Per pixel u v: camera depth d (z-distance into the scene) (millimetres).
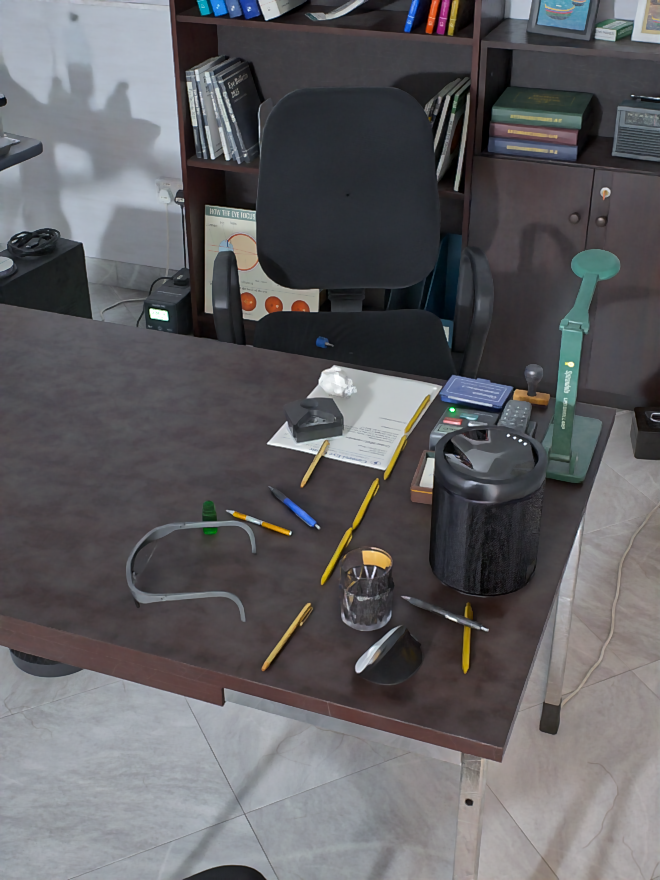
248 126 3570
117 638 1539
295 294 3758
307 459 1907
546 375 3500
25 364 2192
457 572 1597
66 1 3788
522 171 3213
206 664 1496
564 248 3281
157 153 3965
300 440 1939
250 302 3822
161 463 1899
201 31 3537
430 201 2796
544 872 2113
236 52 3646
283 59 3603
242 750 2366
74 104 3985
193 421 2011
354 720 1438
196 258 3789
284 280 2883
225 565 1670
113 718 2443
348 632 1547
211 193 3806
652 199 3124
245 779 2301
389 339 2819
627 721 2428
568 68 3314
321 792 2272
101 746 2377
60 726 2425
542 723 2392
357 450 1929
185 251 4052
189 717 2444
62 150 4095
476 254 2690
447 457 1560
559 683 2325
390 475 1866
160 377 2146
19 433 1981
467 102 3211
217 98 3503
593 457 1908
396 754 2355
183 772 2317
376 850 2156
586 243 3270
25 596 1613
